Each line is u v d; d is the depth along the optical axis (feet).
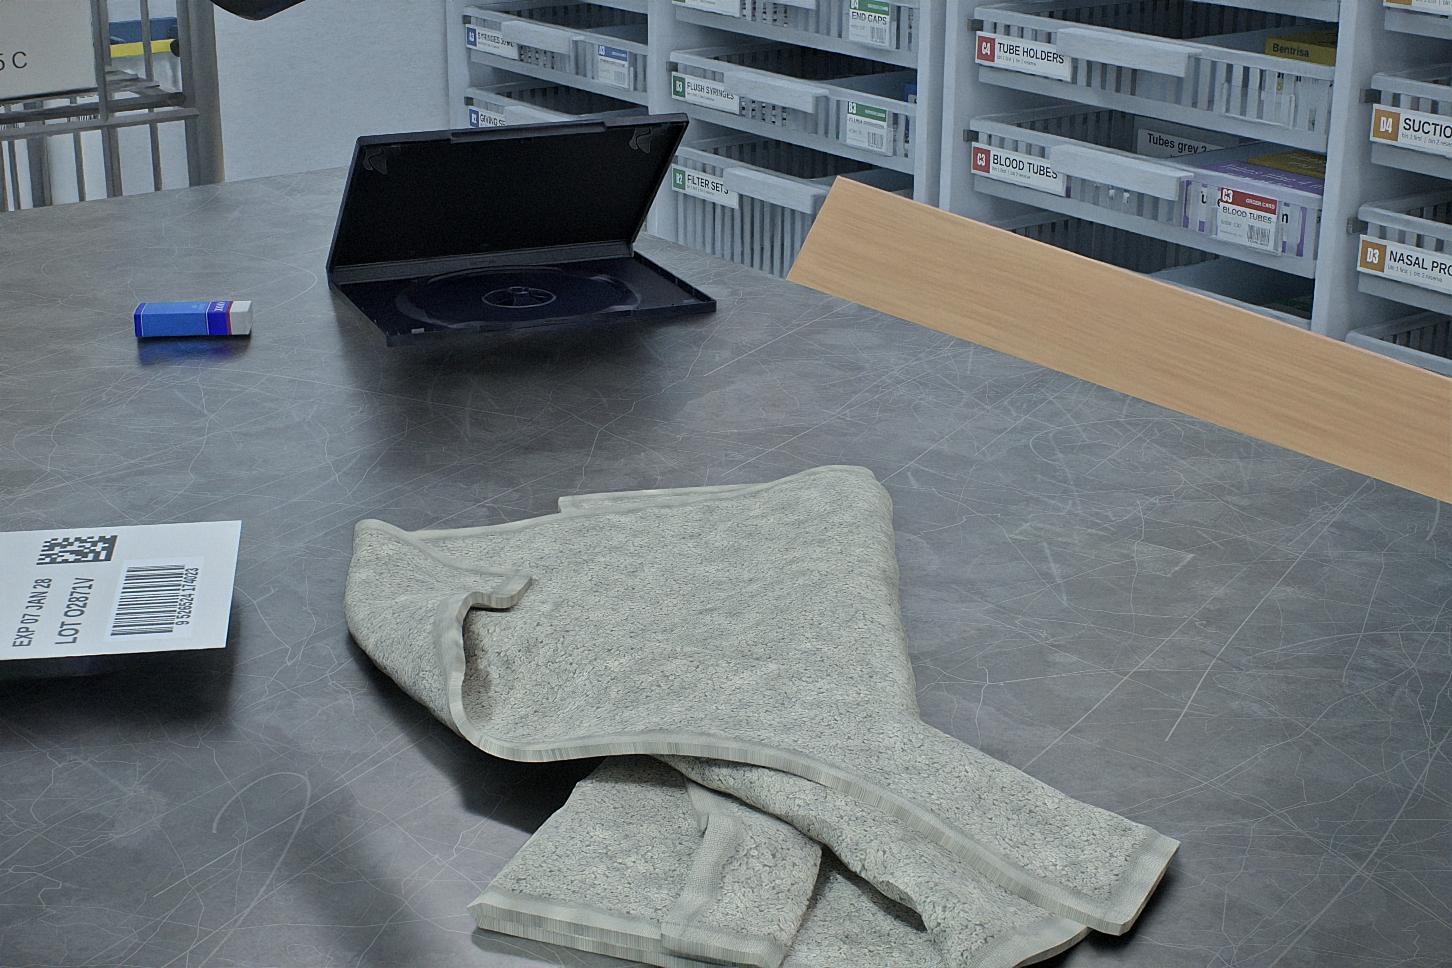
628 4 12.017
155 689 2.535
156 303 3.934
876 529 2.835
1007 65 9.600
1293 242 8.723
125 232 4.652
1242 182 8.867
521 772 2.348
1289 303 9.747
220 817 2.249
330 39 13.119
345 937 2.035
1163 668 2.604
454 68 13.398
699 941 1.955
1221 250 8.949
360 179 3.980
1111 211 9.529
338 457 3.300
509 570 2.813
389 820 2.246
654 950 1.992
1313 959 2.005
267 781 2.324
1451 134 7.840
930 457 3.313
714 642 2.541
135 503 3.111
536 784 2.322
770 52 12.059
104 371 3.708
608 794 2.246
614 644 2.433
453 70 13.403
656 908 2.037
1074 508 3.111
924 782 2.159
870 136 10.416
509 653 2.484
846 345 3.873
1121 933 2.028
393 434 3.403
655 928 2.004
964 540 2.992
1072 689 2.548
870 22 10.253
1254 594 2.818
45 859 2.165
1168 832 2.230
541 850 2.135
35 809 2.262
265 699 2.512
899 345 3.875
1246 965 1.996
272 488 3.172
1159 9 10.437
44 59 5.633
